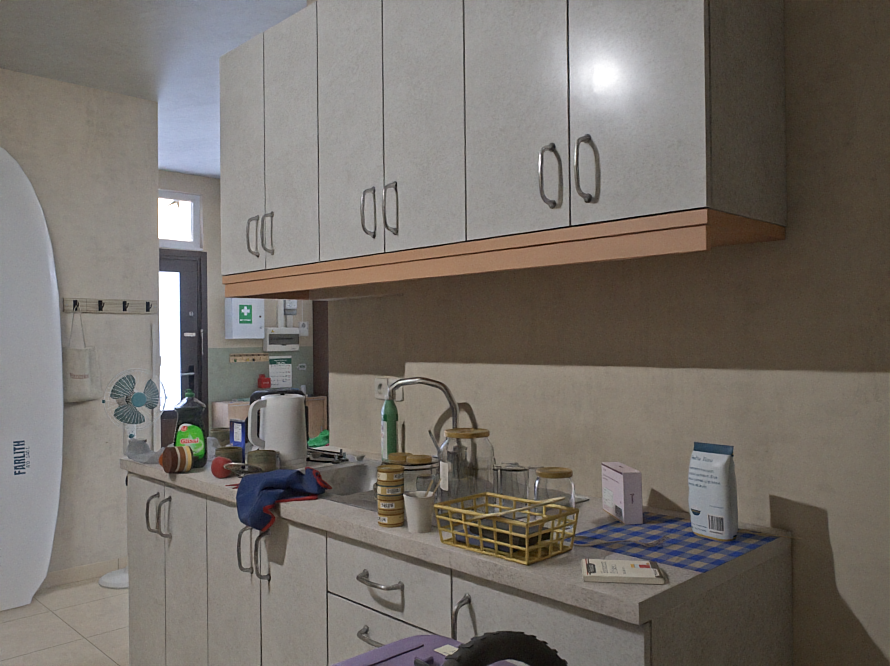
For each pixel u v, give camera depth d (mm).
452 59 1905
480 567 1485
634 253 1539
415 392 2579
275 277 2525
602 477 1884
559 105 1663
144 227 4494
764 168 1593
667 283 1891
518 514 1841
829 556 1617
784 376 1684
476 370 2370
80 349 4121
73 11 3303
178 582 2513
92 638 3385
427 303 2533
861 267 1570
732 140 1489
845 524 1594
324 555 1904
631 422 1968
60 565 4145
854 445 1581
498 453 2304
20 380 3857
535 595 1411
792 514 1673
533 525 1429
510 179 1767
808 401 1647
